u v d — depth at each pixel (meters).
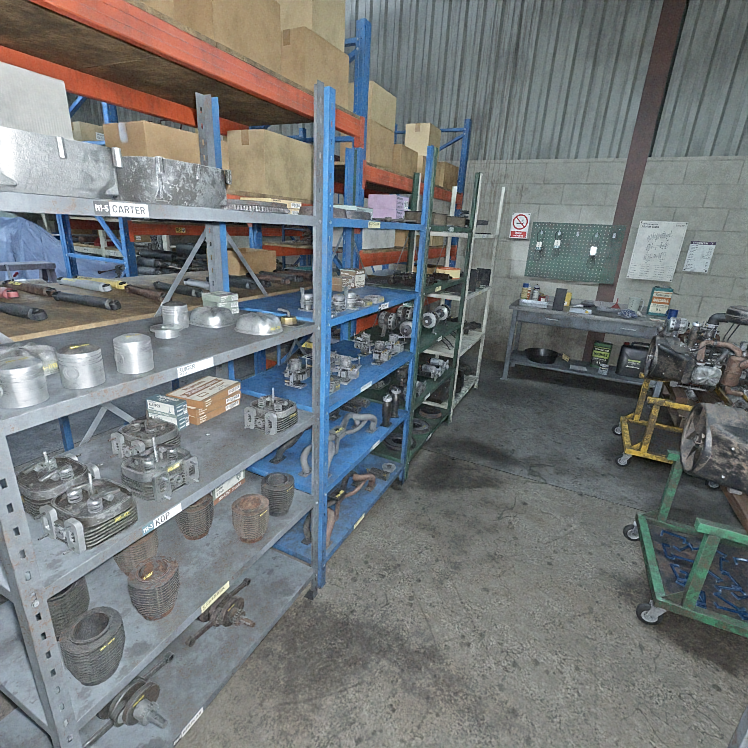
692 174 4.248
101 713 1.267
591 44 4.328
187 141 1.742
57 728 0.910
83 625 1.043
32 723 1.281
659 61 4.137
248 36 1.885
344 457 2.082
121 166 0.815
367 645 1.717
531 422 3.829
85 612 1.062
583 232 4.733
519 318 4.655
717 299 4.424
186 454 1.172
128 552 1.290
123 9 1.403
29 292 1.942
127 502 0.983
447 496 2.700
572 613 1.915
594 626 1.858
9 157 0.670
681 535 2.253
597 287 4.877
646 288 4.671
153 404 1.452
